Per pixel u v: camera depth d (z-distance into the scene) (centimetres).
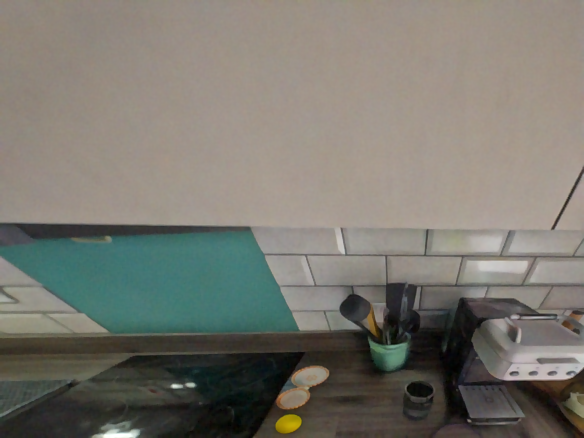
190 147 12.7
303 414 49.5
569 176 14.8
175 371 62.6
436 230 47.4
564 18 10.1
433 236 48.3
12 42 9.8
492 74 11.2
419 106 11.9
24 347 66.3
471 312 41.3
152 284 53.7
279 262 51.0
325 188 14.5
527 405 53.0
